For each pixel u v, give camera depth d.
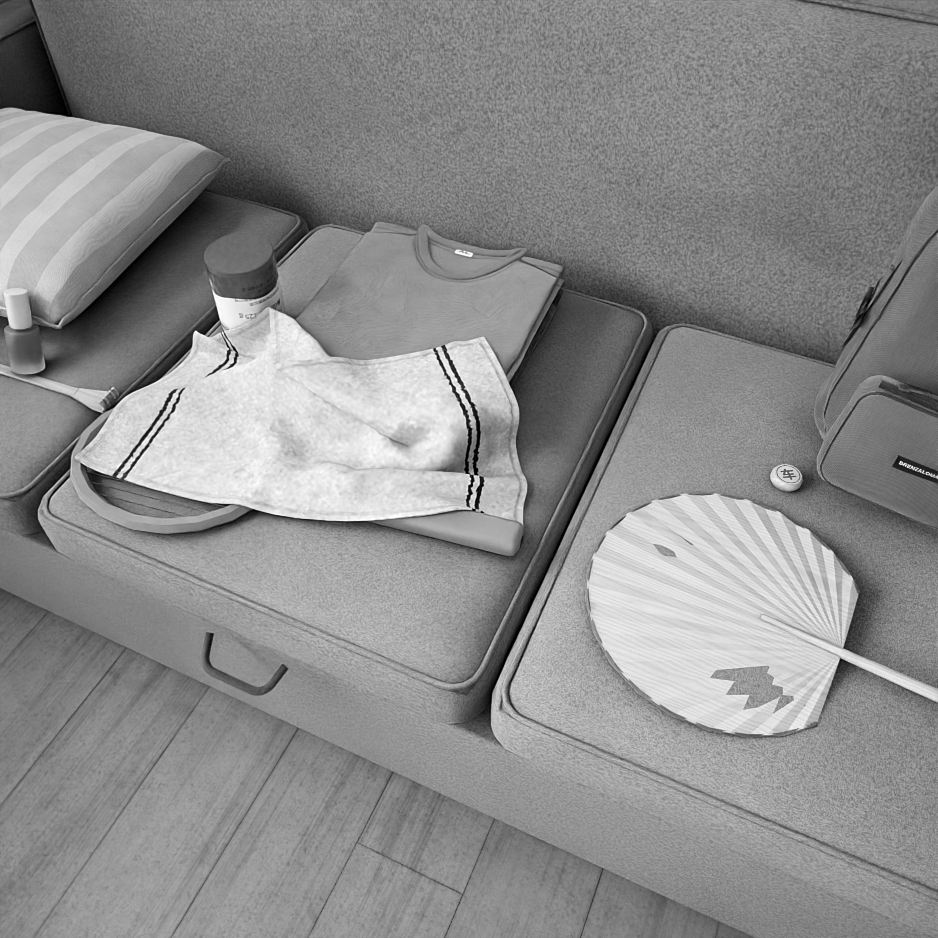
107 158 1.137
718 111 0.973
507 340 0.993
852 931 0.824
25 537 1.013
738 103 0.957
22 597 1.221
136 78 1.317
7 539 1.061
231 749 1.161
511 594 0.860
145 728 1.178
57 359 1.053
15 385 1.026
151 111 1.351
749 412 1.016
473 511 0.877
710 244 1.100
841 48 0.885
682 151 1.020
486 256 1.116
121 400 0.983
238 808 1.109
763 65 0.923
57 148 1.133
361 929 1.017
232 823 1.096
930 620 0.844
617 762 0.749
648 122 1.016
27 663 1.240
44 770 1.137
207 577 0.867
